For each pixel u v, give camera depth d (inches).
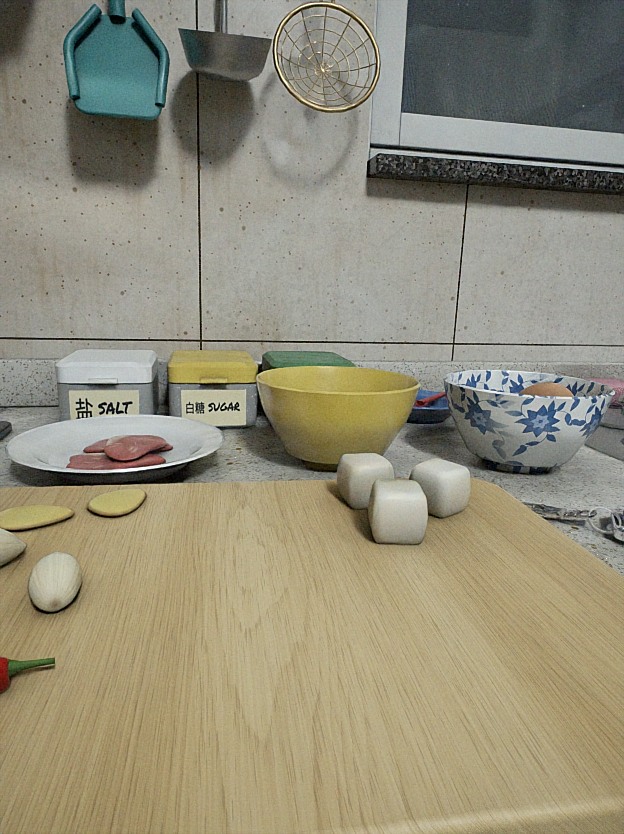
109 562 8.92
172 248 23.61
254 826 4.67
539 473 17.00
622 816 5.02
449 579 8.73
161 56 19.94
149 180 22.85
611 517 13.02
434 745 5.55
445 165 23.81
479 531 10.50
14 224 22.29
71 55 19.36
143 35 20.24
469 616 7.76
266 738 5.57
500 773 5.26
